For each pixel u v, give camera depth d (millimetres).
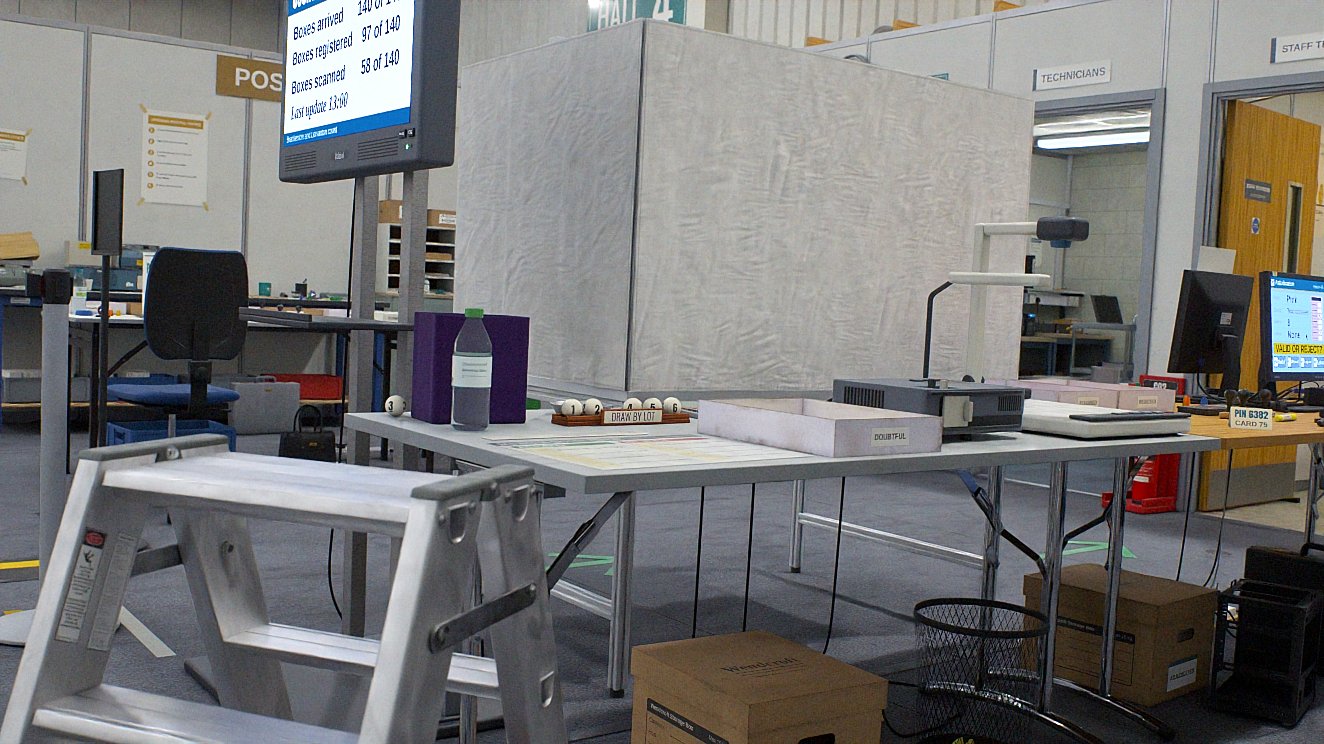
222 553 1444
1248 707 2992
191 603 3617
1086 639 3199
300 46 2954
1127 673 3111
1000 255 3606
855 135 3239
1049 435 2474
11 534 4418
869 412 2219
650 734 2435
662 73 2866
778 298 3125
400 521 1137
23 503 5015
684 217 2939
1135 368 6494
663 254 2907
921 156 3384
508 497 1251
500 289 3390
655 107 2863
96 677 1266
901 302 3387
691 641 2541
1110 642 2929
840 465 1908
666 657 2419
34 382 7120
